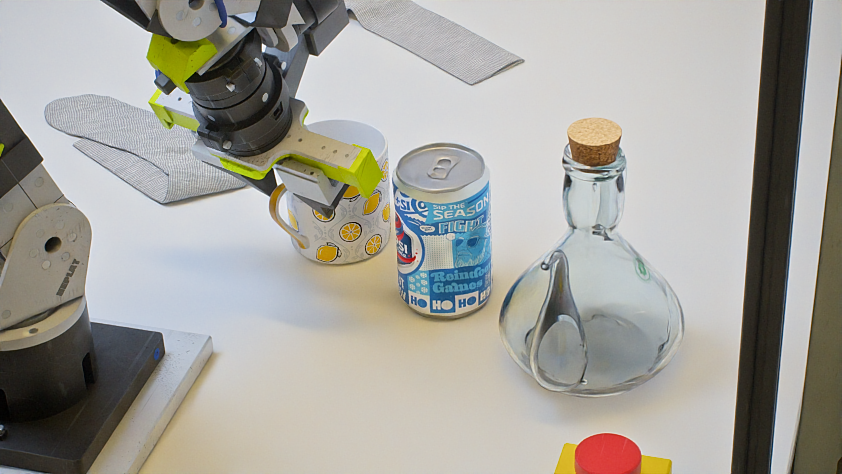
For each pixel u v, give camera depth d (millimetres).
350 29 1752
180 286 1415
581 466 1110
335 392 1302
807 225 1453
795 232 1445
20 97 1666
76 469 1208
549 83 1653
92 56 1726
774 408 980
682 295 1382
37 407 1234
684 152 1549
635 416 1269
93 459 1224
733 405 1274
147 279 1424
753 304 944
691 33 1721
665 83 1646
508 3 1785
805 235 1441
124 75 1693
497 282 1404
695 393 1287
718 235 1446
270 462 1243
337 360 1332
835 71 1653
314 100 1643
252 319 1377
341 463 1239
